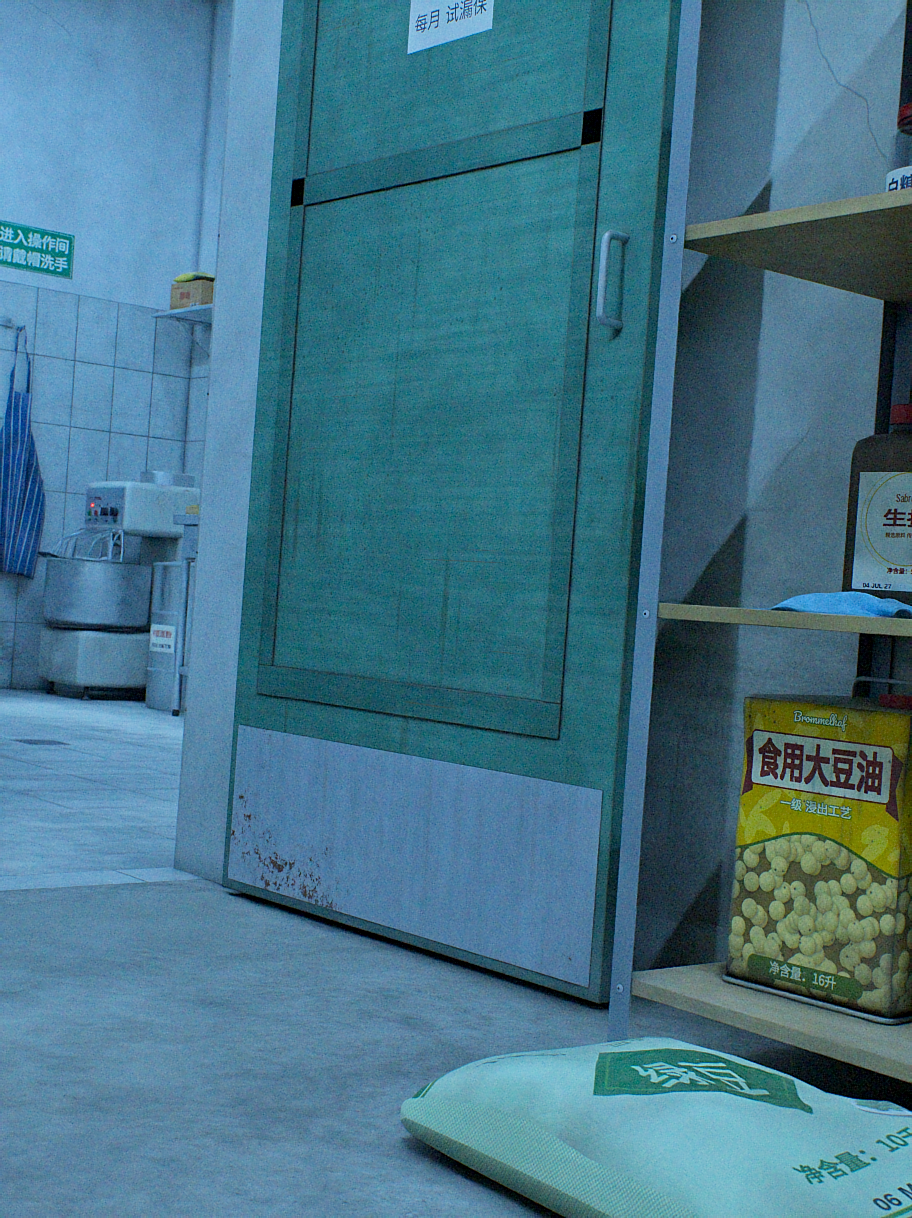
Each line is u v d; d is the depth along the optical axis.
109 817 3.879
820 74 2.443
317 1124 1.770
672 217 2.020
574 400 2.428
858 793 1.912
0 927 2.623
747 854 2.017
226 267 3.227
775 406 2.473
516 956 2.463
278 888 2.906
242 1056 2.003
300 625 2.899
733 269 2.550
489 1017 2.272
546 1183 1.533
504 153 2.566
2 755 4.994
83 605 7.310
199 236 8.203
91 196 7.843
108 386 7.940
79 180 7.803
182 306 7.867
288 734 2.907
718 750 2.523
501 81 2.585
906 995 1.889
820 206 1.854
